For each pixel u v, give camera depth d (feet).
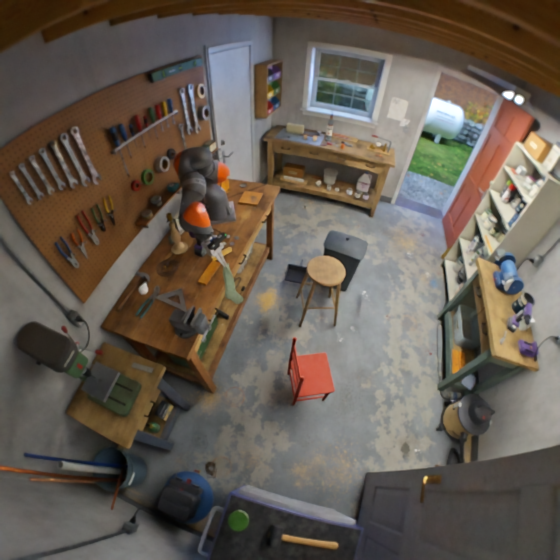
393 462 6.521
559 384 4.148
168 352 4.766
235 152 8.523
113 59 2.799
